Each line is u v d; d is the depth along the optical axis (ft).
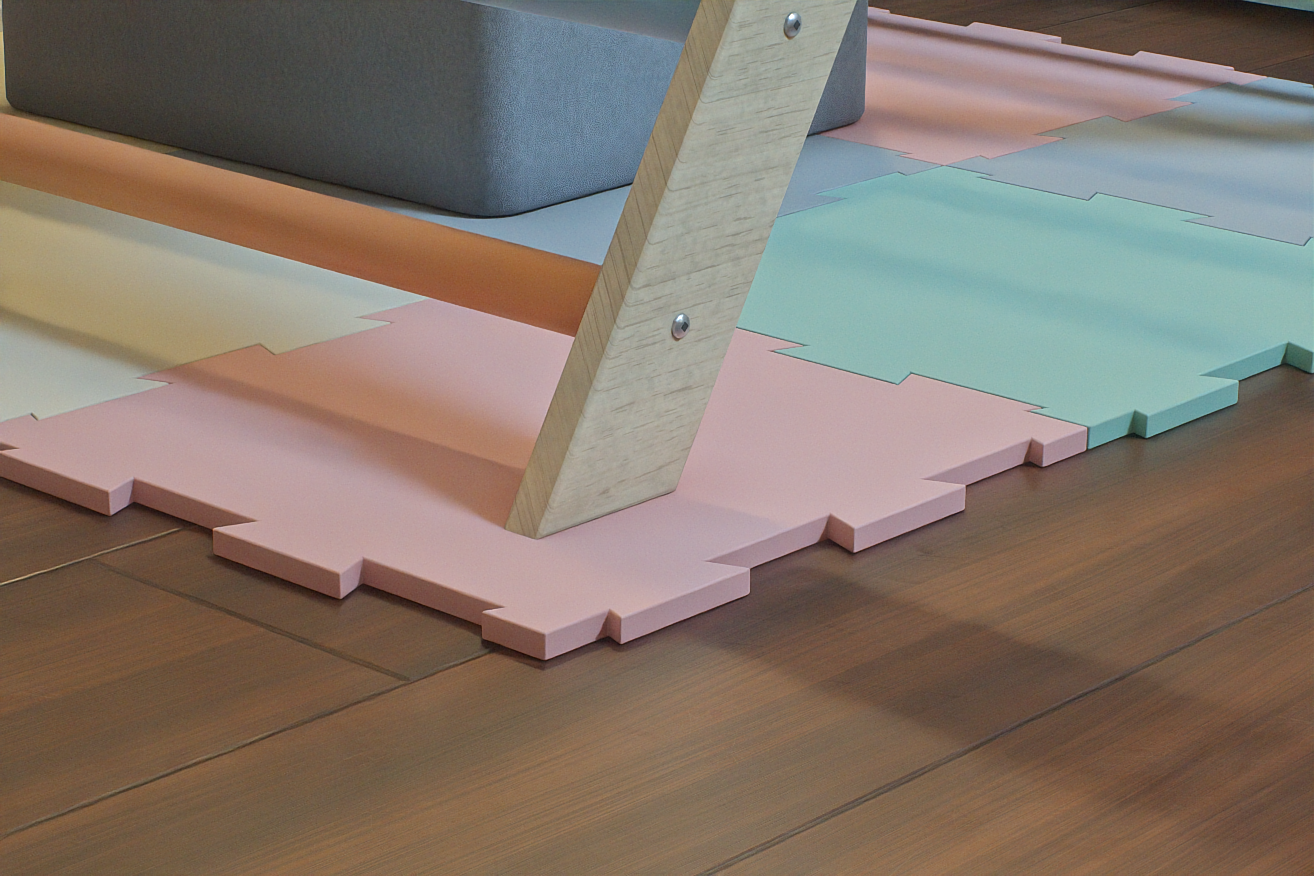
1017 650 3.623
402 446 4.146
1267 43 6.736
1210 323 4.710
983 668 3.573
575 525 3.877
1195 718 3.452
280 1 5.358
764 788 3.272
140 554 3.867
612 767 3.315
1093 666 3.583
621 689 3.504
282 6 5.358
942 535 3.965
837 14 4.028
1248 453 4.271
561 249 5.038
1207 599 3.777
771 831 3.179
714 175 3.923
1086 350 4.577
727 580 3.733
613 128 5.340
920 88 6.138
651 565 3.761
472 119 5.151
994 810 3.231
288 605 3.720
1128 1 7.137
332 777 3.283
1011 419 4.283
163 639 3.619
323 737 3.375
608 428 3.881
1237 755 3.364
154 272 4.885
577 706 3.460
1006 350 4.571
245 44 5.433
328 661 3.566
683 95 3.898
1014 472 4.187
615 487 3.913
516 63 5.134
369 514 3.909
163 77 5.578
